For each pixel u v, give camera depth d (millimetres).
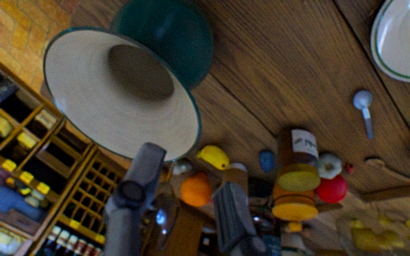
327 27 247
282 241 621
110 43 186
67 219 1724
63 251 1625
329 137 351
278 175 309
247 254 74
